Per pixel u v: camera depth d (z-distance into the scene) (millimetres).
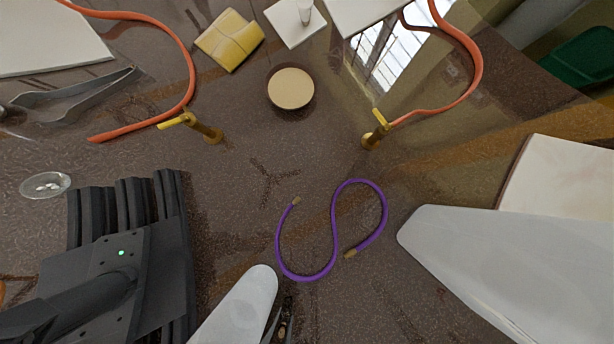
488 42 422
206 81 406
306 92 377
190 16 440
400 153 369
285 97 374
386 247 327
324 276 316
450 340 301
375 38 432
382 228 324
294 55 423
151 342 294
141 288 279
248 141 374
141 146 370
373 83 407
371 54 423
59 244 333
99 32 423
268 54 424
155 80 404
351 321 302
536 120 382
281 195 348
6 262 329
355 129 381
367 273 318
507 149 370
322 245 327
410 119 386
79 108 378
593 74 1138
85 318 238
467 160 365
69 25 415
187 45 424
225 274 317
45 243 333
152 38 425
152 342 295
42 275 290
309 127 382
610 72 1077
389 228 335
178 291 281
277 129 381
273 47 428
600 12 1191
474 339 302
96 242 288
